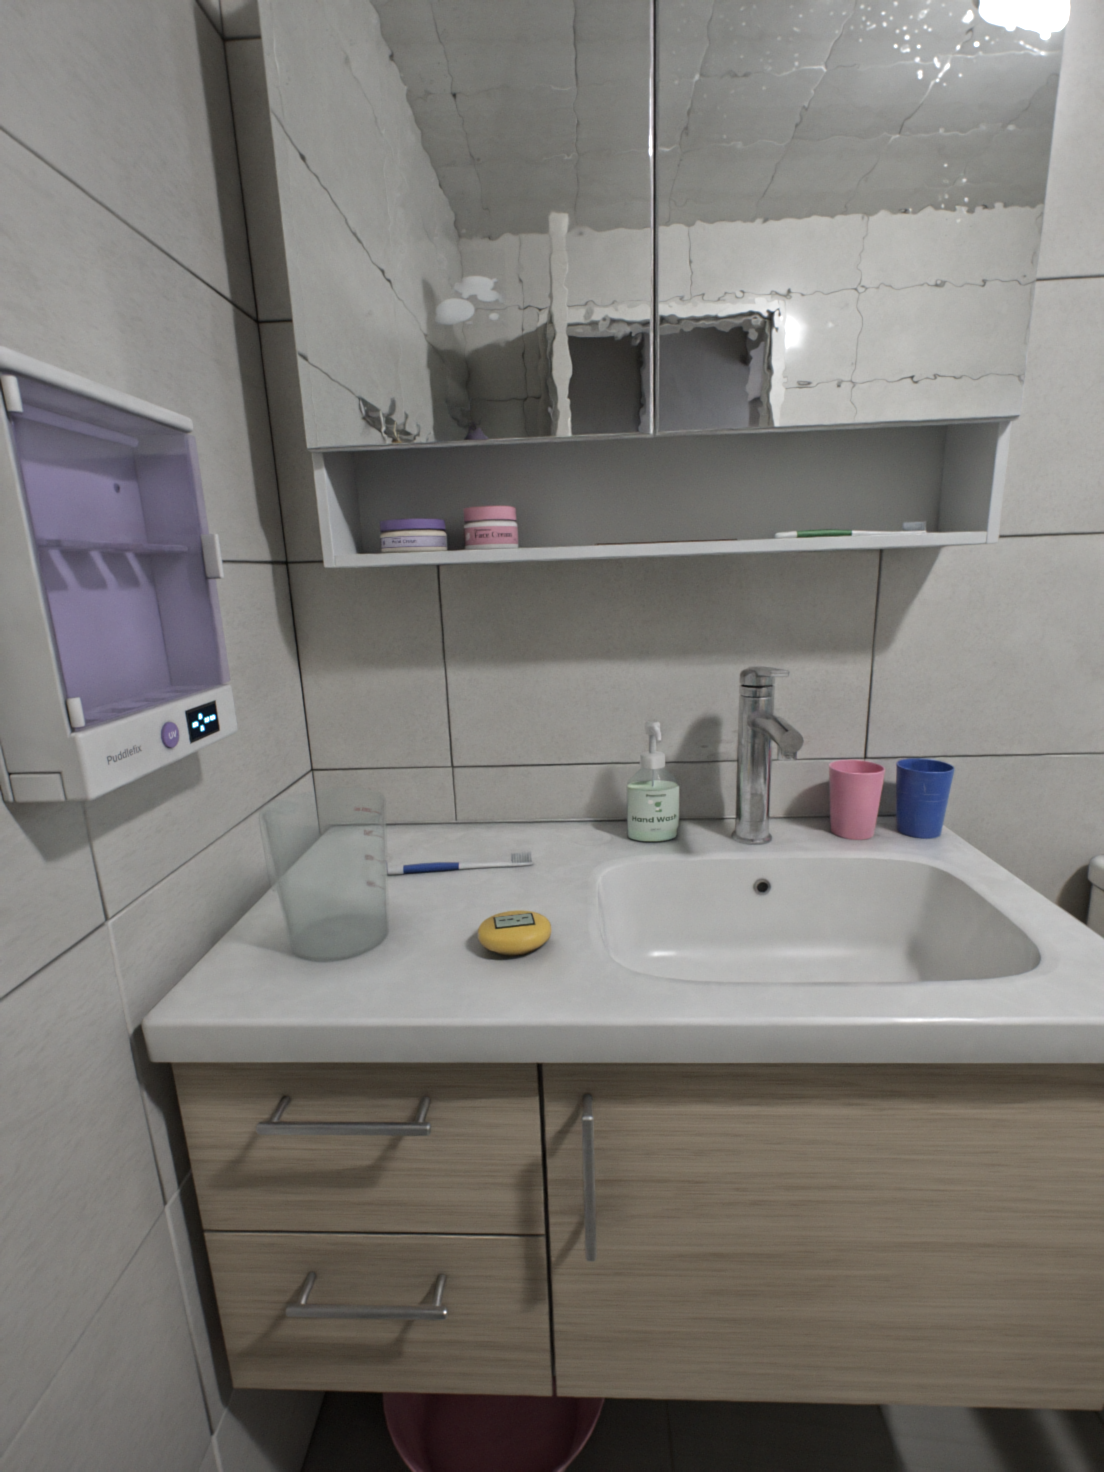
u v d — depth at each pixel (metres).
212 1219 0.681
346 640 0.999
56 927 0.540
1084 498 0.911
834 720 0.996
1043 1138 0.617
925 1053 0.576
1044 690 0.973
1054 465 0.903
